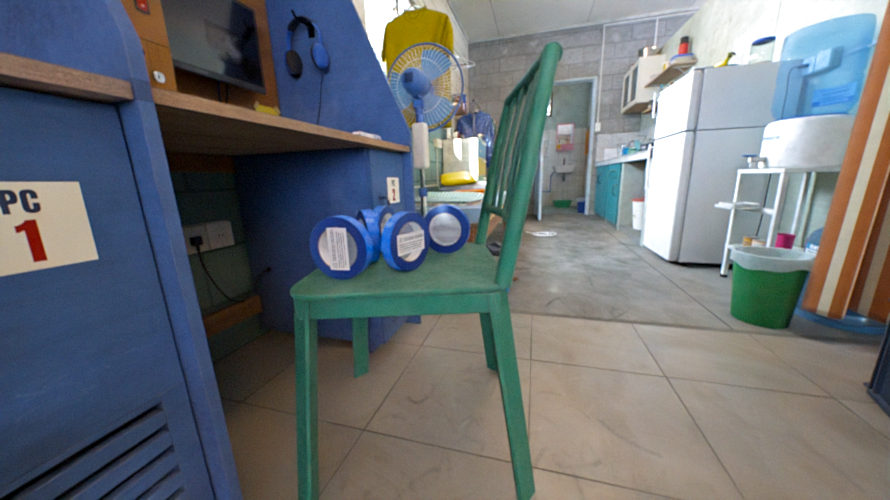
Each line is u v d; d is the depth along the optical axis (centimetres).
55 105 31.9
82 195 34.0
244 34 100.5
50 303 32.0
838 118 127.6
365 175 94.6
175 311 42.4
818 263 104.1
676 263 206.2
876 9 129.9
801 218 160.5
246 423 78.7
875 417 74.4
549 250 252.7
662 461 65.0
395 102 112.3
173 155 89.5
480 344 113.2
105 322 36.2
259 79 106.6
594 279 179.5
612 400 83.1
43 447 31.8
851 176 95.3
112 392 37.0
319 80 118.6
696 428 73.1
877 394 79.2
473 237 170.4
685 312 133.8
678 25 392.8
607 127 439.2
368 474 64.1
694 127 181.3
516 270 201.3
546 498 58.2
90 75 32.3
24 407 30.5
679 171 186.7
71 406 33.7
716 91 173.2
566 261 218.9
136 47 35.6
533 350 108.1
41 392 31.5
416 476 63.4
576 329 122.0
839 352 101.3
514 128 67.3
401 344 114.7
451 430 74.8
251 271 116.5
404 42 189.8
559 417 77.8
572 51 430.6
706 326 121.1
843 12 144.2
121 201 37.3
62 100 32.3
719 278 174.9
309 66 118.4
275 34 119.4
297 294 50.1
